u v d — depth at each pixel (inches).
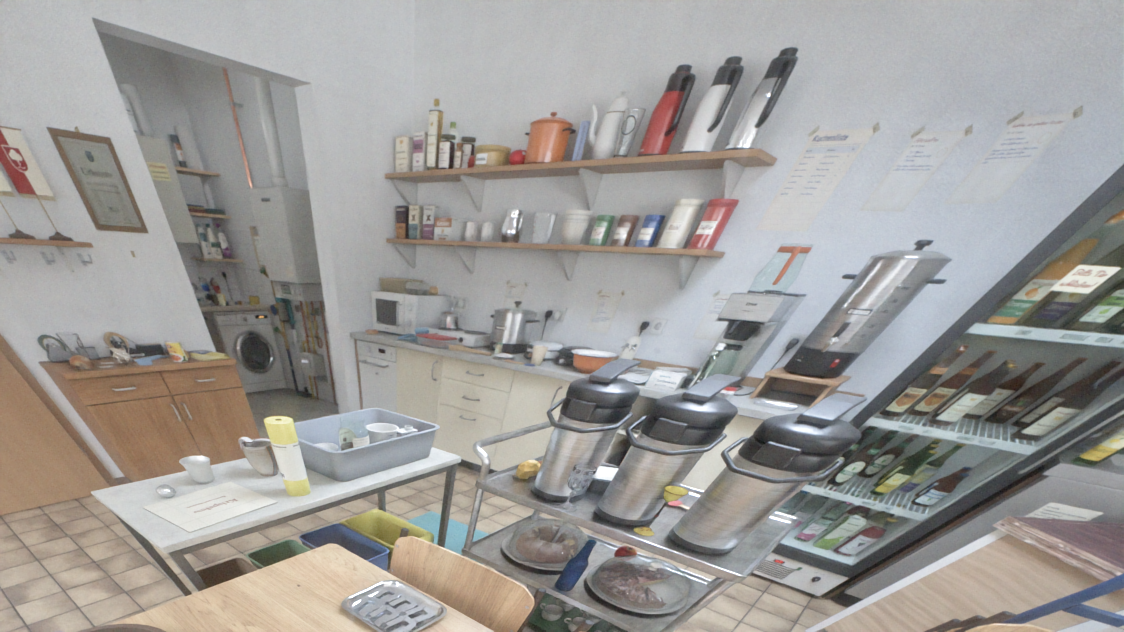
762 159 59.24
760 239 67.79
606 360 79.49
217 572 53.30
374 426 43.50
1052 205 50.97
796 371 67.18
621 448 94.70
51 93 58.41
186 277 81.99
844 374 71.93
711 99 58.11
